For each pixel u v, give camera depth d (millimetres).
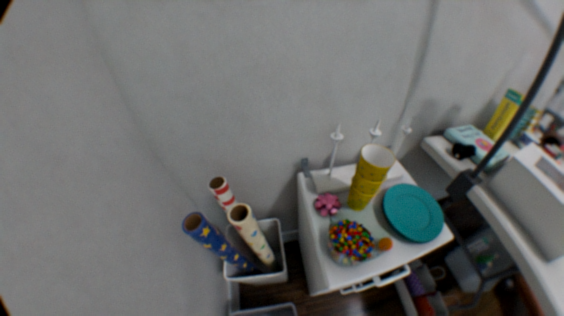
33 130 90
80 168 169
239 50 280
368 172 303
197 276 465
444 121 509
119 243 222
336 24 270
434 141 492
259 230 366
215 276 591
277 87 348
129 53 222
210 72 296
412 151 597
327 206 390
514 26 235
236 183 541
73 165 156
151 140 367
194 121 362
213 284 552
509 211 256
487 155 299
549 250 134
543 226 160
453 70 362
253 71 314
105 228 200
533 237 181
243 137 422
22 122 73
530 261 156
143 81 268
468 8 229
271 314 665
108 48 198
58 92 124
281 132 433
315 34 281
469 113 502
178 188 489
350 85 370
